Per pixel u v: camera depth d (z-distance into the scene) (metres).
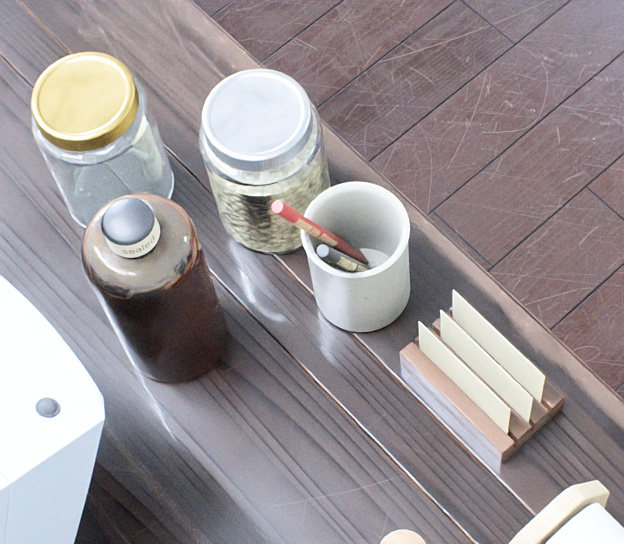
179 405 0.976
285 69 2.202
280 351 0.988
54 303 1.018
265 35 2.233
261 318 1.000
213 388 0.980
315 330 0.993
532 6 2.221
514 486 0.934
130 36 1.116
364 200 0.946
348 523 0.931
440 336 0.968
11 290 0.818
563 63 2.170
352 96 2.171
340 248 0.954
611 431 0.945
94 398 0.777
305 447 0.956
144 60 1.104
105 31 1.120
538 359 0.971
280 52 2.217
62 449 0.751
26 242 1.041
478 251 2.041
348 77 2.187
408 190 2.092
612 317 1.981
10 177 1.067
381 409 0.964
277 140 0.916
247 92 0.934
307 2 2.256
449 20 2.220
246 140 0.918
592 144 2.104
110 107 0.937
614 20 2.199
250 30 2.240
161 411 0.975
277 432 0.963
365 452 0.952
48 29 1.126
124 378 0.988
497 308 0.990
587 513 0.818
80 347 1.001
